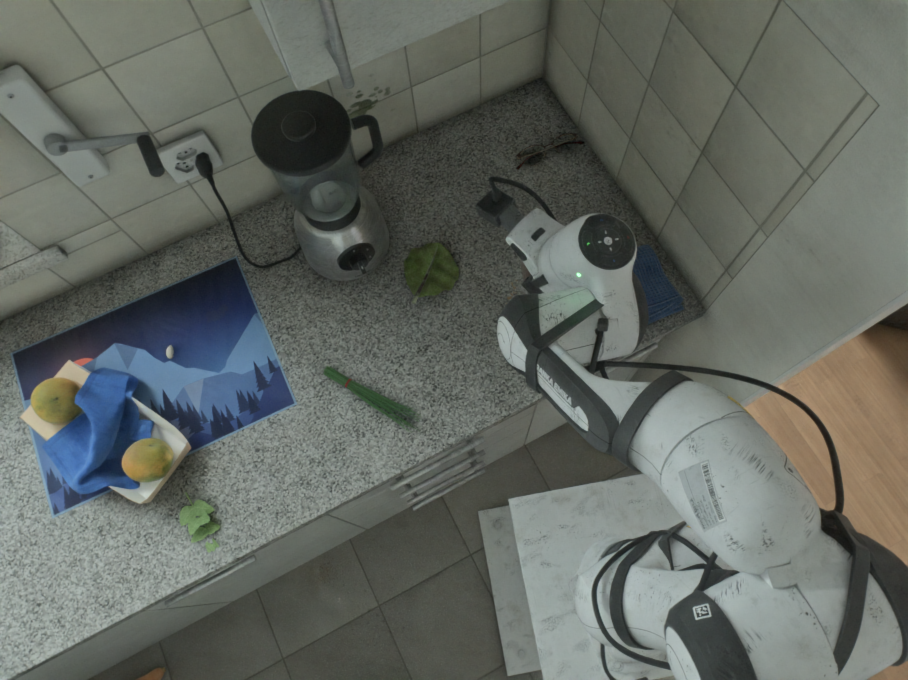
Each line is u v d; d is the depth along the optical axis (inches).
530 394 47.90
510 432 64.02
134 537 45.19
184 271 52.00
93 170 41.20
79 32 34.81
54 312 51.08
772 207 37.41
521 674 73.72
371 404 47.57
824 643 20.61
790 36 30.68
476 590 76.82
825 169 32.51
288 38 24.97
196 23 37.58
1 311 50.16
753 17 32.22
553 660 45.84
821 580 21.56
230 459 46.85
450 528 79.25
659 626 30.48
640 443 25.34
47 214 44.26
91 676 68.68
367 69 46.96
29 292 49.85
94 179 41.85
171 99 41.17
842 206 32.54
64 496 46.22
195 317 50.59
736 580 22.74
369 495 56.75
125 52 37.02
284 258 51.91
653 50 40.92
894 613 21.16
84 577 44.39
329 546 70.92
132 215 48.14
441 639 75.14
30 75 35.53
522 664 73.62
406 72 49.11
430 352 49.19
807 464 80.74
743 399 50.91
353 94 48.41
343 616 76.23
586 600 33.73
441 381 48.41
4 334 50.56
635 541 35.06
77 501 46.08
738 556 21.62
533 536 48.67
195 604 61.59
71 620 43.49
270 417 47.81
